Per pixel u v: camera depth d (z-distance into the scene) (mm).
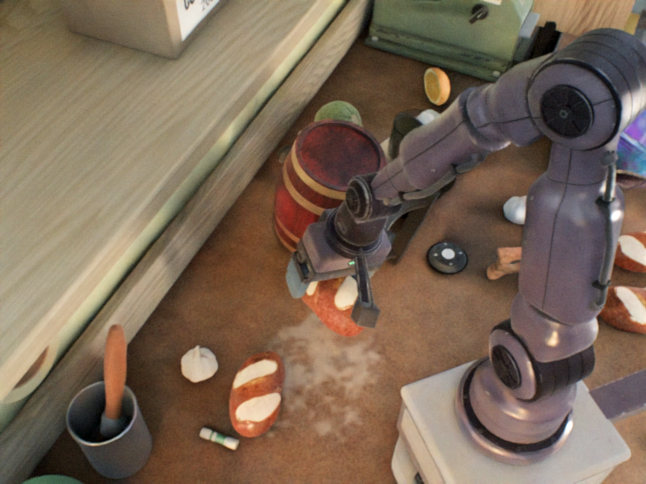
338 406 1007
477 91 569
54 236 481
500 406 724
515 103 522
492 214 1239
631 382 839
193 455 960
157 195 512
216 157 1200
